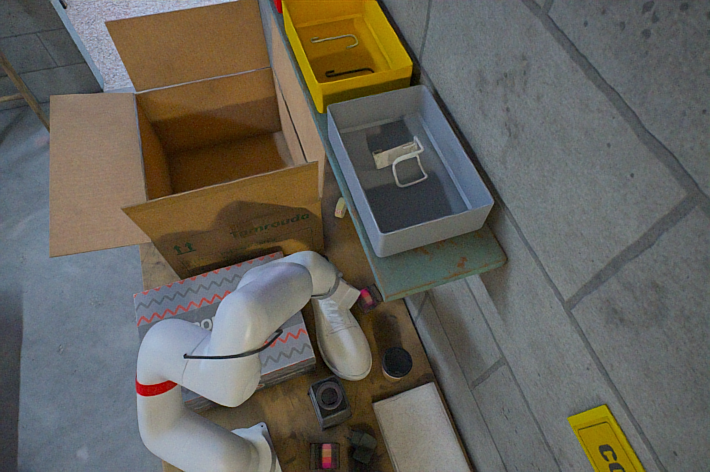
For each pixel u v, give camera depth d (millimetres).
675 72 294
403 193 609
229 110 1263
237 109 1270
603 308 424
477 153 577
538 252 503
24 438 1703
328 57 745
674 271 336
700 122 287
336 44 763
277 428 969
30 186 2290
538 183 469
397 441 945
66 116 1029
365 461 918
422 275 551
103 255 2108
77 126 1021
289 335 940
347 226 1238
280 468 926
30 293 1998
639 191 348
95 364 1853
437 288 871
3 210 2211
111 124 1046
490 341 696
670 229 330
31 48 2322
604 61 346
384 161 618
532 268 524
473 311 729
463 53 544
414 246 561
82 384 1811
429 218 590
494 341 681
